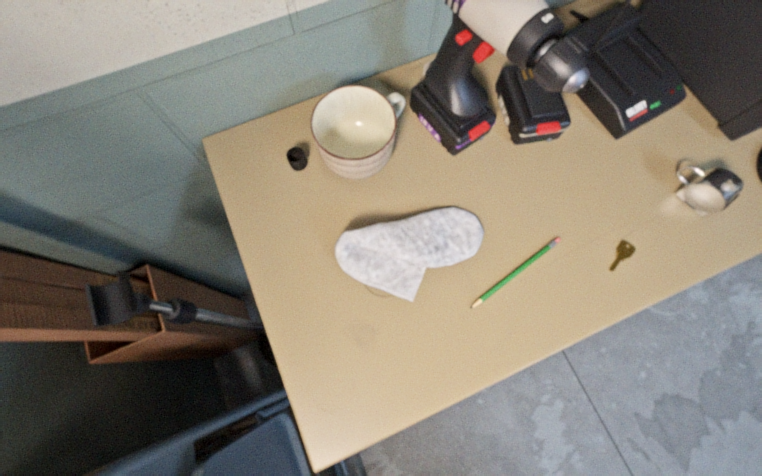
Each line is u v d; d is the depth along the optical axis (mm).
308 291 493
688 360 1321
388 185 538
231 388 1295
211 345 1083
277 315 484
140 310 456
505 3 335
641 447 1241
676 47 559
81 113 445
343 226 519
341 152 545
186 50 427
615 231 517
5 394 580
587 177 541
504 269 501
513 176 542
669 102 539
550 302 489
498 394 1288
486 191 535
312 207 528
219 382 1298
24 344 642
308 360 468
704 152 553
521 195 533
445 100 491
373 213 525
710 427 1259
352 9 470
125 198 618
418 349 472
